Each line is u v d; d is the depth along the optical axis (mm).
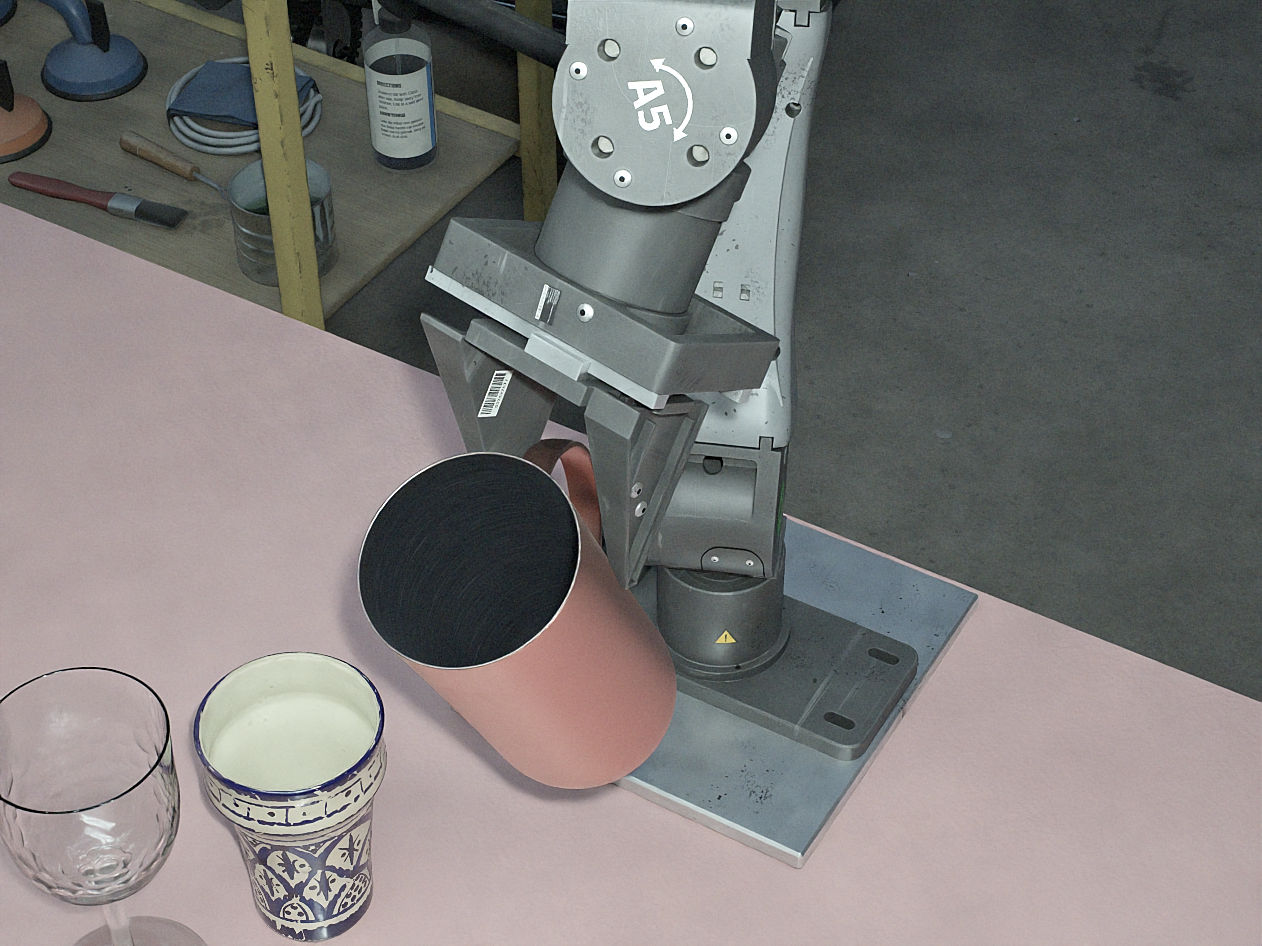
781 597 1137
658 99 688
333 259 2338
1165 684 1167
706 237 782
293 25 2947
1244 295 2824
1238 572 2482
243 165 2468
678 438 828
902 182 2994
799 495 2571
